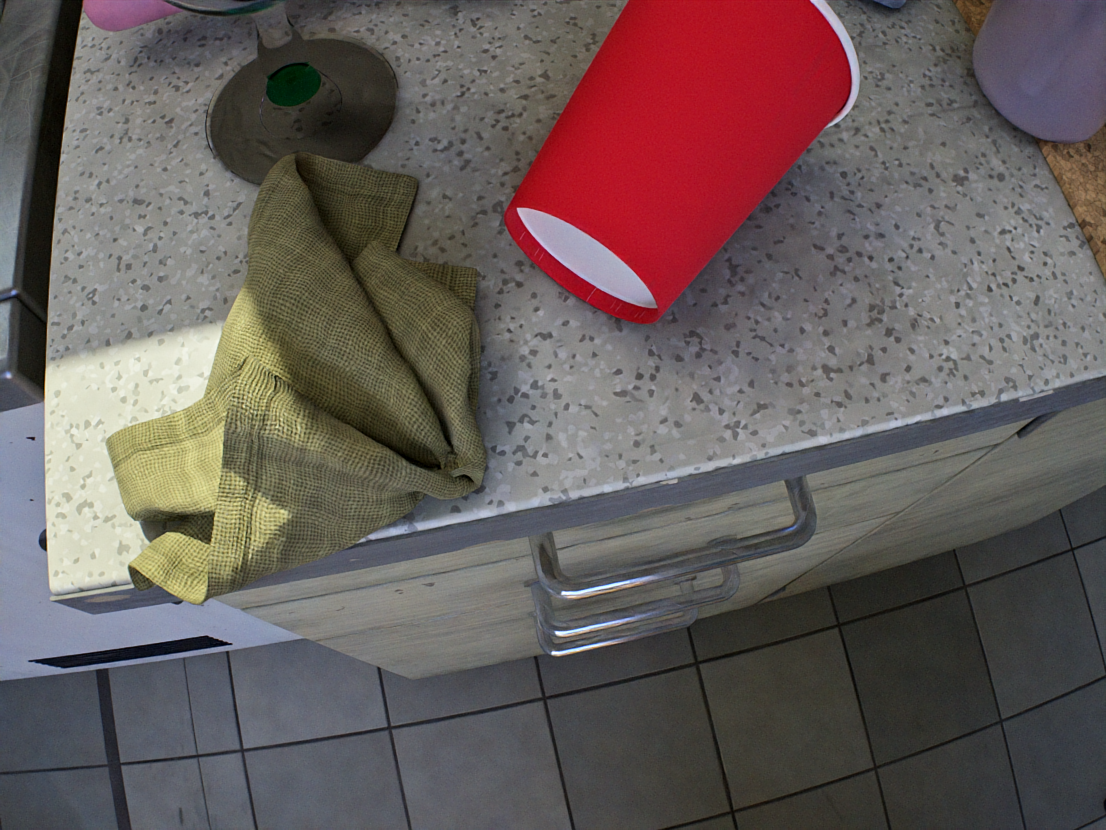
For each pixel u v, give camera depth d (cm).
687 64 21.7
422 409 22.9
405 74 29.9
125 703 105.5
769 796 102.5
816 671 108.4
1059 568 113.0
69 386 25.4
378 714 106.2
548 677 108.2
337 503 22.6
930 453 41.4
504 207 27.8
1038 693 106.4
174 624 80.7
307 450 21.6
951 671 108.0
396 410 23.0
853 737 105.1
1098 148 28.9
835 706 106.6
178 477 23.1
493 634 69.9
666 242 21.9
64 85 35.2
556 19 30.9
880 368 25.8
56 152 33.8
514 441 24.9
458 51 30.3
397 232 27.2
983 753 103.6
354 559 25.2
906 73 30.4
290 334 23.4
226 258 27.1
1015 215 28.1
